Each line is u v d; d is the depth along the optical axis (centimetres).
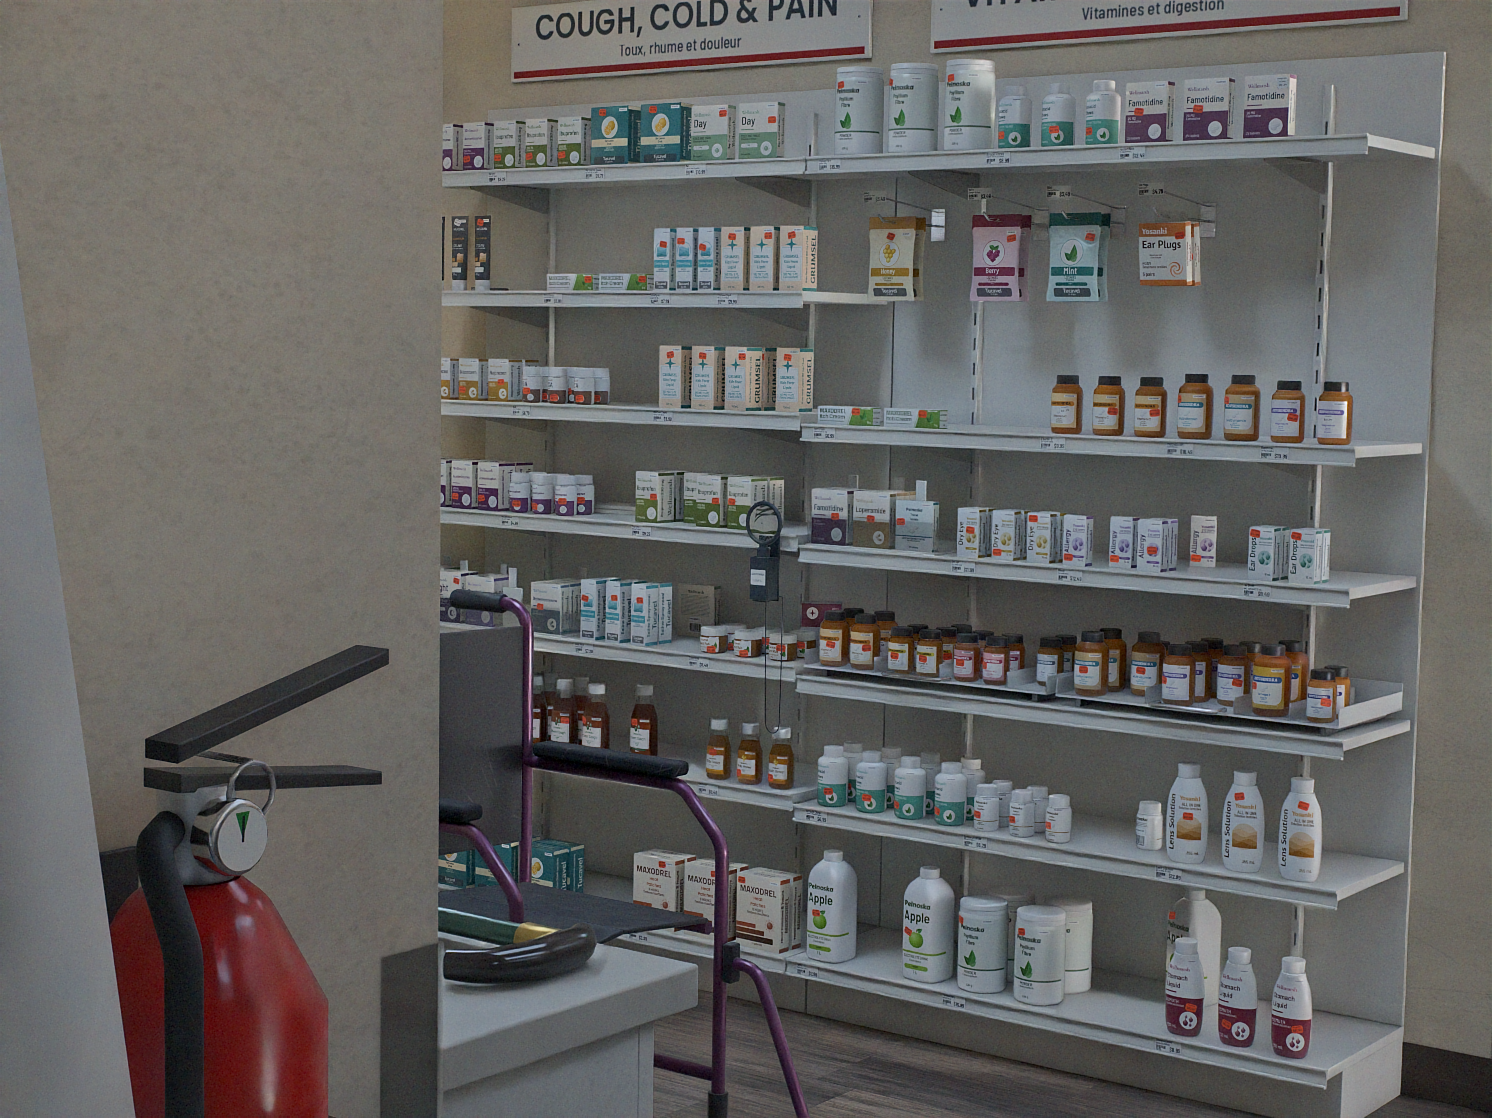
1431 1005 432.7
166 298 103.4
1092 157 426.2
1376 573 432.6
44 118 97.7
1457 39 418.9
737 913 485.5
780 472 511.8
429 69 115.2
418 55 114.6
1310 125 434.9
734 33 511.8
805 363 478.6
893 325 492.6
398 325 114.7
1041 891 479.2
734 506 481.5
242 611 108.1
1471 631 423.9
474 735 373.9
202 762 106.8
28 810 11.7
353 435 112.8
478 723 374.3
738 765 485.1
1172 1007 427.0
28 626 11.8
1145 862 428.0
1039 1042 450.8
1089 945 453.9
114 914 102.9
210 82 104.5
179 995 91.6
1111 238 460.4
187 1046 91.8
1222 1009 421.3
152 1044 93.6
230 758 98.3
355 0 111.0
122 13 100.5
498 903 357.1
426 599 117.5
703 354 483.7
